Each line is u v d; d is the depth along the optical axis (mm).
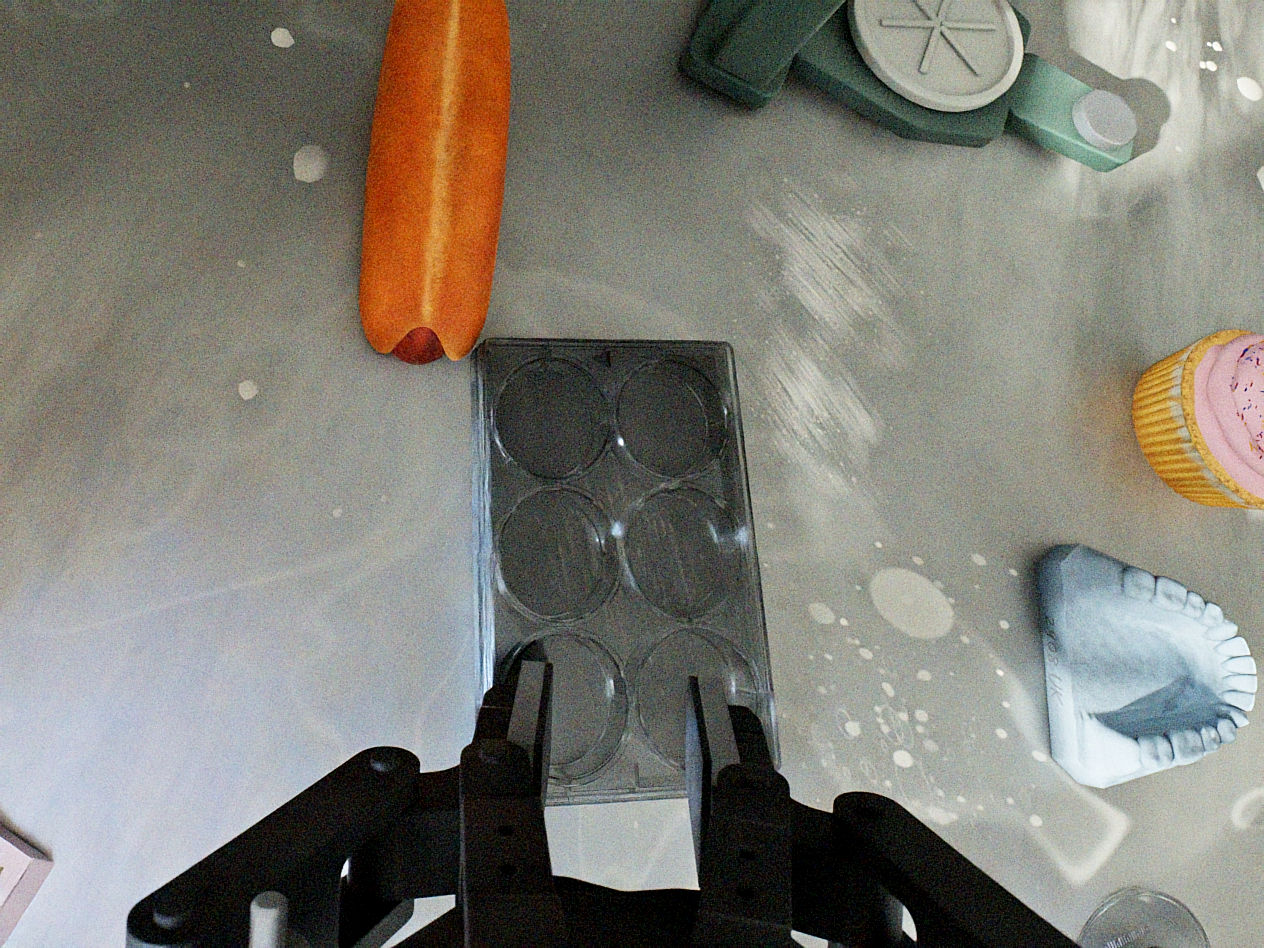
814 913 163
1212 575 362
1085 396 383
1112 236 415
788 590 336
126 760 287
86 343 333
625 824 301
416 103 354
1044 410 378
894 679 330
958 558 350
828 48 409
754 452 354
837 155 410
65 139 361
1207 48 467
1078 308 399
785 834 152
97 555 308
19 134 359
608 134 397
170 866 278
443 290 329
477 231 340
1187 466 358
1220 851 322
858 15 408
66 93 368
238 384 335
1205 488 358
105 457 320
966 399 375
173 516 316
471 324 332
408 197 339
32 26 376
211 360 337
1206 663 330
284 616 309
